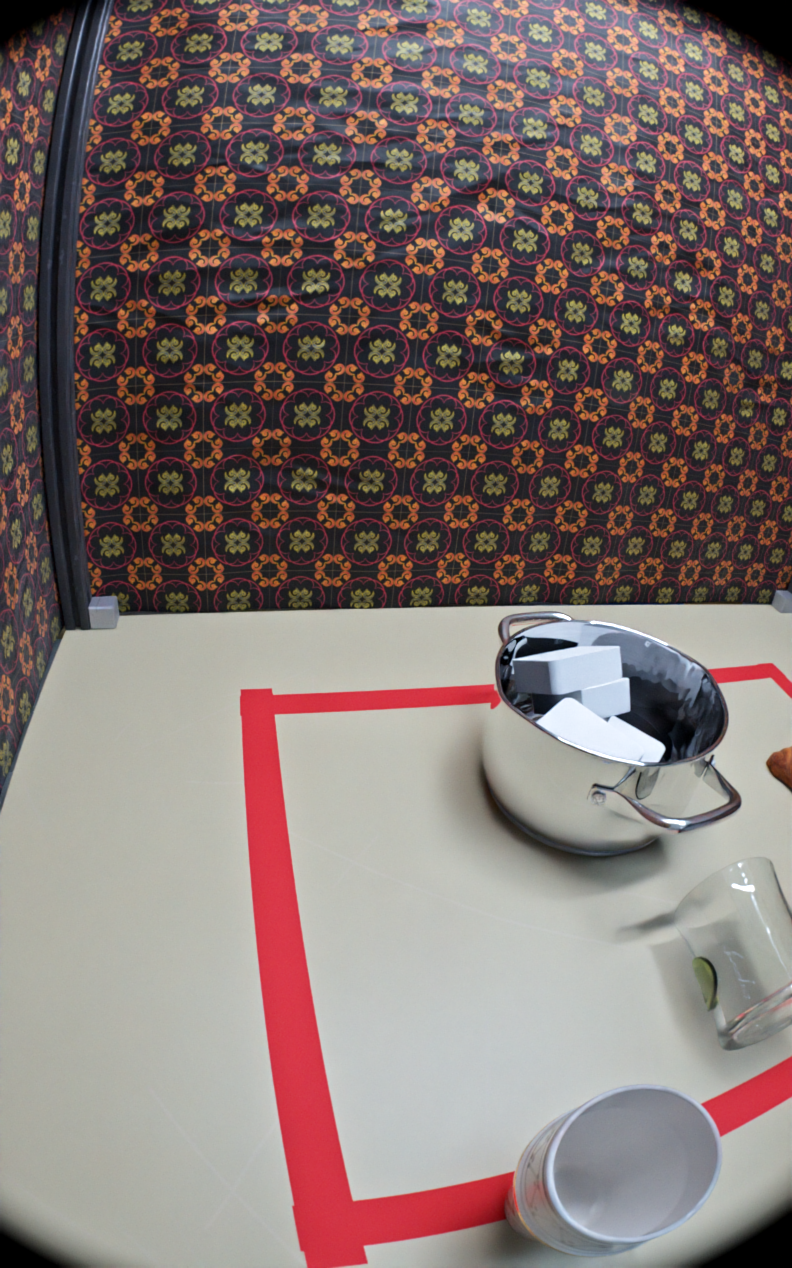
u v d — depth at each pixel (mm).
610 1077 286
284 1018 319
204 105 422
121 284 511
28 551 536
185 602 698
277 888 403
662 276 591
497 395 643
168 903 380
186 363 564
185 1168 224
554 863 438
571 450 695
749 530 802
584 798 406
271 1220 205
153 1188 209
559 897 410
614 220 550
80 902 367
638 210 542
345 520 685
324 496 668
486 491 700
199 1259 176
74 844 409
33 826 416
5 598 472
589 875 428
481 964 362
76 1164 209
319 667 634
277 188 490
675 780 394
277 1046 301
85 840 414
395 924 386
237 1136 248
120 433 592
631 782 390
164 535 655
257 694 587
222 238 506
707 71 436
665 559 793
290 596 723
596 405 666
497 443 672
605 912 398
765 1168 207
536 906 403
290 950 361
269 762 510
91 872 391
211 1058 289
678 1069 285
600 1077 287
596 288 595
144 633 660
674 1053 295
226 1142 243
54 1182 195
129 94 398
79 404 561
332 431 633
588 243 566
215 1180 221
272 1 362
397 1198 223
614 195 534
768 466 751
